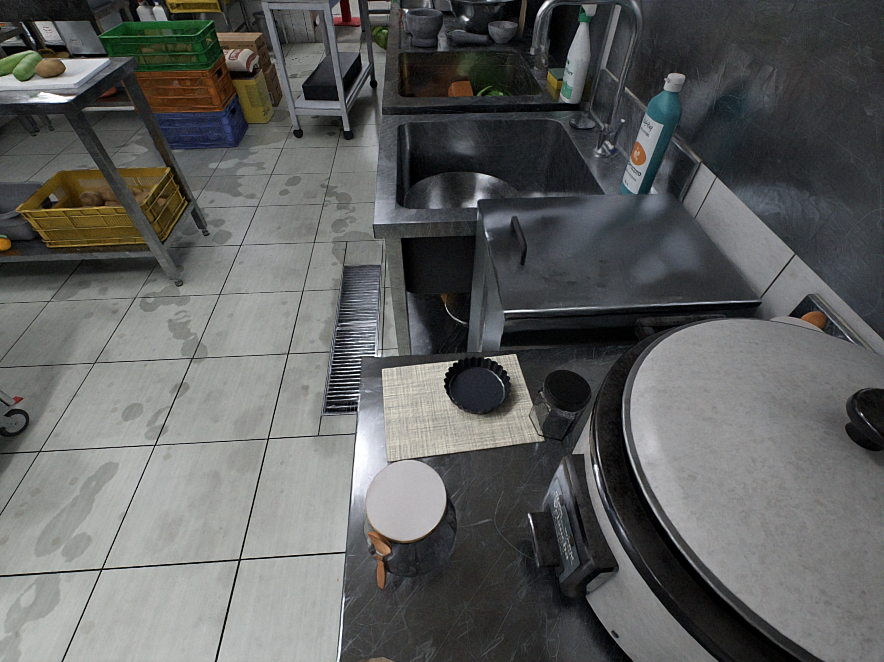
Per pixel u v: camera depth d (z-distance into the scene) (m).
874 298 0.546
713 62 0.817
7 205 2.053
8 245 1.871
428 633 0.428
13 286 2.054
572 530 0.383
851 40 0.560
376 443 0.570
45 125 3.342
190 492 1.377
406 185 1.442
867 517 0.263
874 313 0.547
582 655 0.417
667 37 0.960
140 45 2.590
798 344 0.373
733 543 0.272
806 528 0.266
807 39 0.622
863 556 0.254
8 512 1.333
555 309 0.652
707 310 0.673
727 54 0.780
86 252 1.879
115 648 1.101
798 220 0.650
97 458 1.456
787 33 0.654
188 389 1.650
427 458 0.556
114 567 1.230
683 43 0.904
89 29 4.139
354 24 5.489
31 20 2.745
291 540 1.279
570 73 1.322
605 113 1.258
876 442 0.272
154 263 2.176
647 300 0.665
